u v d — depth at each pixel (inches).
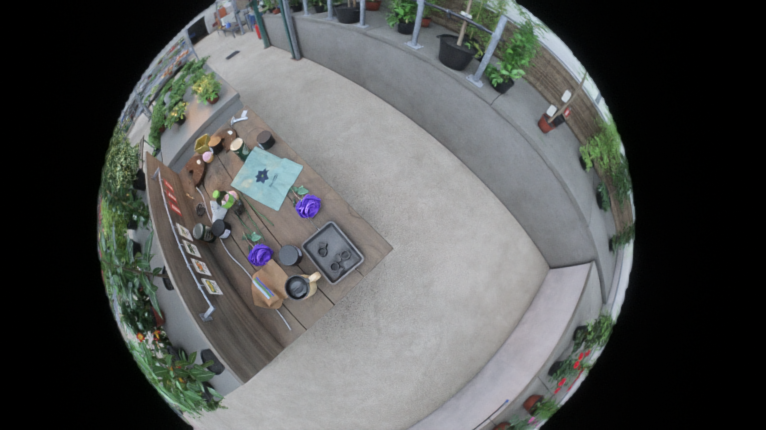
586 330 25.05
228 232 31.79
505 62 31.22
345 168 69.63
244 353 19.42
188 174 35.29
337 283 31.13
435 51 45.31
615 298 19.75
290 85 79.80
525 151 44.16
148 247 20.30
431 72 48.93
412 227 65.45
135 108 93.81
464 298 60.48
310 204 30.53
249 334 23.86
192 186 34.60
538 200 50.94
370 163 70.15
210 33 133.52
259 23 66.61
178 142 34.98
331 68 80.67
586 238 36.98
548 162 38.60
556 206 44.91
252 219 33.14
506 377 39.95
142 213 23.75
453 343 57.06
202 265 22.98
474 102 46.73
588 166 33.35
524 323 54.21
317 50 73.72
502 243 64.55
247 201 33.69
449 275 62.18
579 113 32.21
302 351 56.17
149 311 22.46
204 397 20.32
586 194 36.19
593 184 37.49
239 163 35.60
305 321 29.67
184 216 29.10
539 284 60.89
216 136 36.67
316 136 72.58
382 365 55.58
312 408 50.59
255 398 49.90
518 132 41.89
